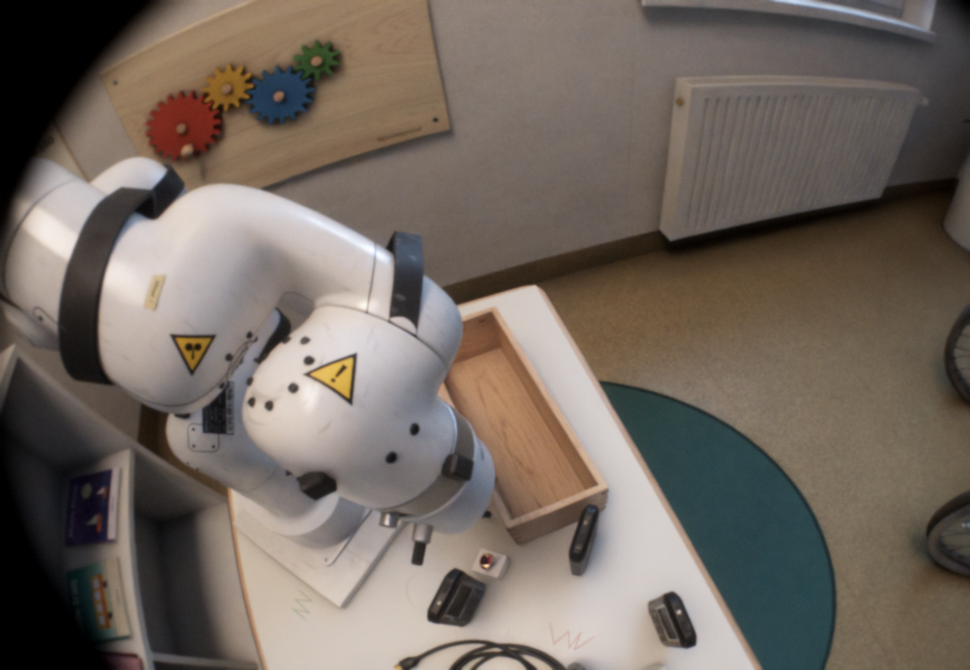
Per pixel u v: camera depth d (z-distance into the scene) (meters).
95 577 0.558
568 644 0.467
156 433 1.210
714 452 1.145
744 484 1.088
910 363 1.277
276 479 0.415
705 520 1.041
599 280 1.519
